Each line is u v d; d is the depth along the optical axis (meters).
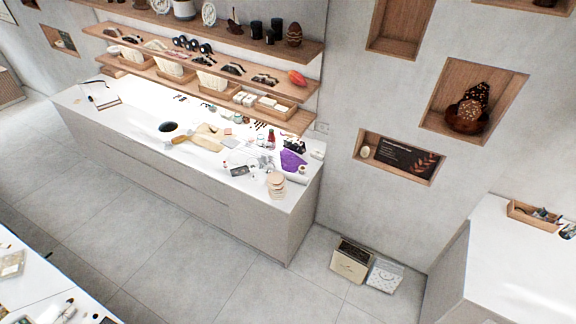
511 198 2.271
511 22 1.361
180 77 2.953
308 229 3.102
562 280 1.824
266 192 2.282
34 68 4.427
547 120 1.839
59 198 3.320
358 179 2.460
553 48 1.343
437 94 1.949
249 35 2.211
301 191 2.297
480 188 1.951
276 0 2.121
